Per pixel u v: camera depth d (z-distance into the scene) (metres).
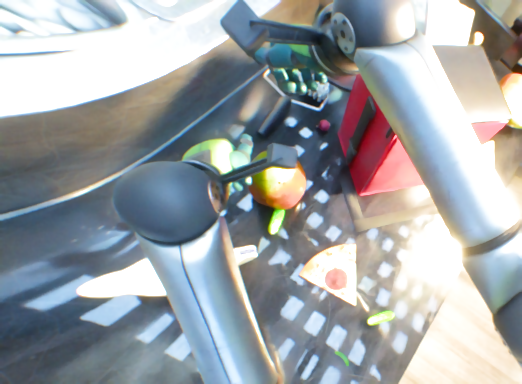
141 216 0.252
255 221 0.622
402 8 0.257
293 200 0.587
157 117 0.542
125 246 0.536
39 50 0.462
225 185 0.333
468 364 1.666
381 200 0.734
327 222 0.675
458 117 0.283
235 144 0.642
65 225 0.524
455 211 0.302
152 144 0.572
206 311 0.293
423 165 0.296
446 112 0.276
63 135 0.473
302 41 0.286
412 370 1.549
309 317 0.618
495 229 0.299
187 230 0.270
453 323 1.689
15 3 0.510
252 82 0.685
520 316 0.308
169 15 0.524
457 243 0.324
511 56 0.984
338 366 0.617
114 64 0.484
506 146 0.925
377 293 0.679
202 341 0.303
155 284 0.520
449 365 1.626
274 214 0.621
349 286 0.653
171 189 0.255
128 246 0.537
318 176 0.691
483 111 0.550
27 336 0.490
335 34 0.275
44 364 0.488
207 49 0.536
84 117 0.471
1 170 0.473
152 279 0.518
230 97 0.660
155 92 0.511
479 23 0.930
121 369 0.502
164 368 0.517
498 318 0.331
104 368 0.498
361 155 0.638
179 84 0.534
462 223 0.304
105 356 0.501
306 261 0.640
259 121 0.671
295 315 0.610
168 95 0.531
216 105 0.642
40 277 0.504
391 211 0.737
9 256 0.504
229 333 0.310
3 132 0.447
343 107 0.754
